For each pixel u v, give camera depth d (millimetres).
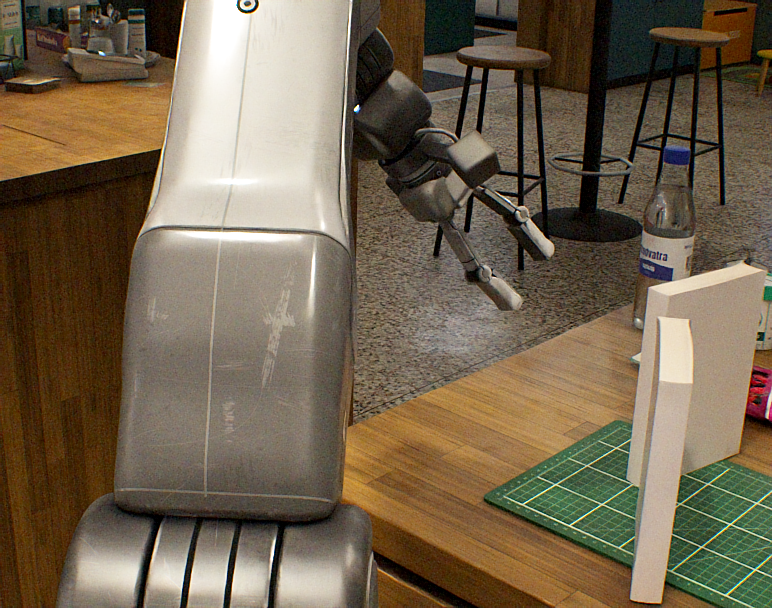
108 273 2243
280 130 412
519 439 1173
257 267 386
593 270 4419
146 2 5479
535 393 1272
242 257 388
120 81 2836
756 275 1075
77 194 2145
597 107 4734
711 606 916
